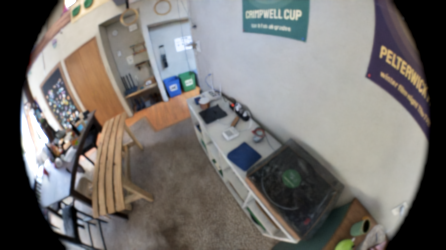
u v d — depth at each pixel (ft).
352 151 1.129
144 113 8.149
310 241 1.125
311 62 1.340
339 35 0.795
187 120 7.192
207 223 3.118
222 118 3.266
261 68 2.276
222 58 3.384
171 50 8.388
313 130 1.744
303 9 0.981
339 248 0.458
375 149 0.752
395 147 0.422
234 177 3.200
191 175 4.552
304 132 1.938
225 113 3.311
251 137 2.707
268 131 2.912
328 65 1.134
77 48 2.768
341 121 1.229
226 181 4.122
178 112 7.877
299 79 1.648
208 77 4.964
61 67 2.279
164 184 4.204
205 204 3.651
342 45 0.831
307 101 1.674
